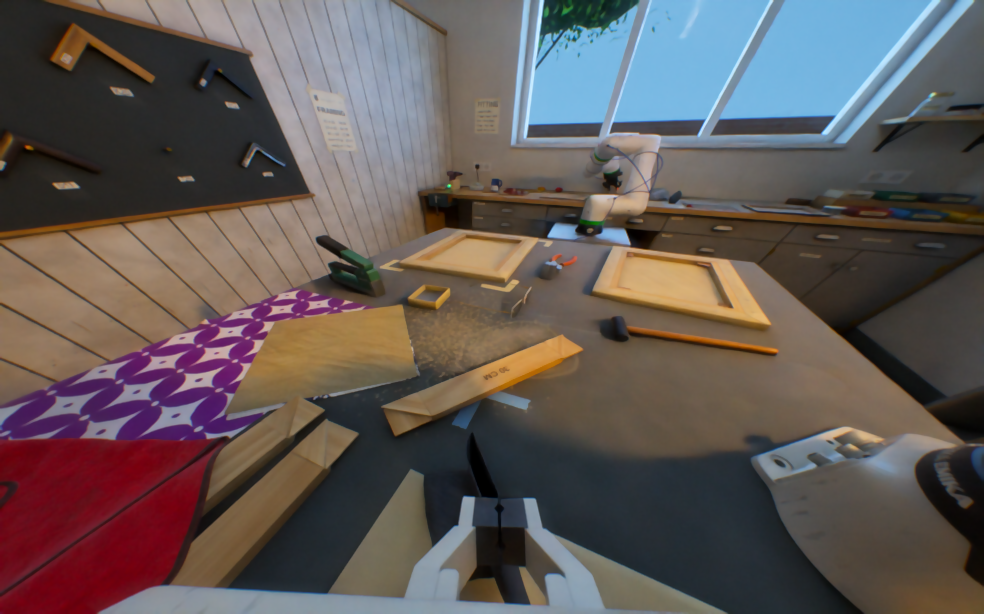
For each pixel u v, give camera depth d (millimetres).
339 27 1221
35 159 690
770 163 1641
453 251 823
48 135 695
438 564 77
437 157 2176
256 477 250
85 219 788
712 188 1829
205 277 1100
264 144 1109
